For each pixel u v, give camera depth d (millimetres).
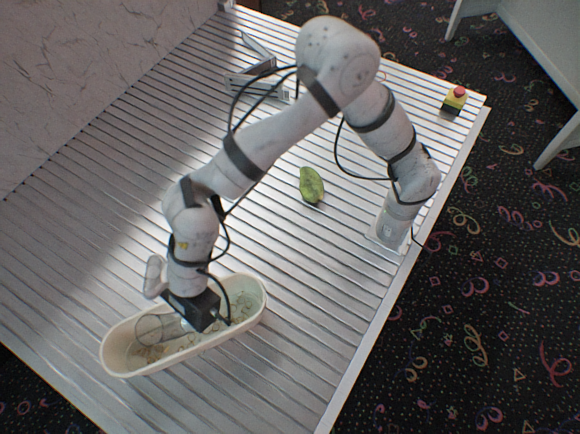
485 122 2307
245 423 886
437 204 1167
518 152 2190
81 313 1023
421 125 1323
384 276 1055
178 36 1542
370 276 1056
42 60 1118
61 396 1611
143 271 1079
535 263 1856
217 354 964
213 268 1078
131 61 1399
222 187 539
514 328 1706
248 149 525
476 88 2451
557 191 2055
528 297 1774
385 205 978
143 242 1124
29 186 1248
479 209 2011
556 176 2103
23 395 1616
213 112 1374
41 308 1032
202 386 927
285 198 1187
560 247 1894
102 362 833
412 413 1551
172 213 555
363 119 637
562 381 1594
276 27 1607
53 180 1243
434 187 846
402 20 2814
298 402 916
